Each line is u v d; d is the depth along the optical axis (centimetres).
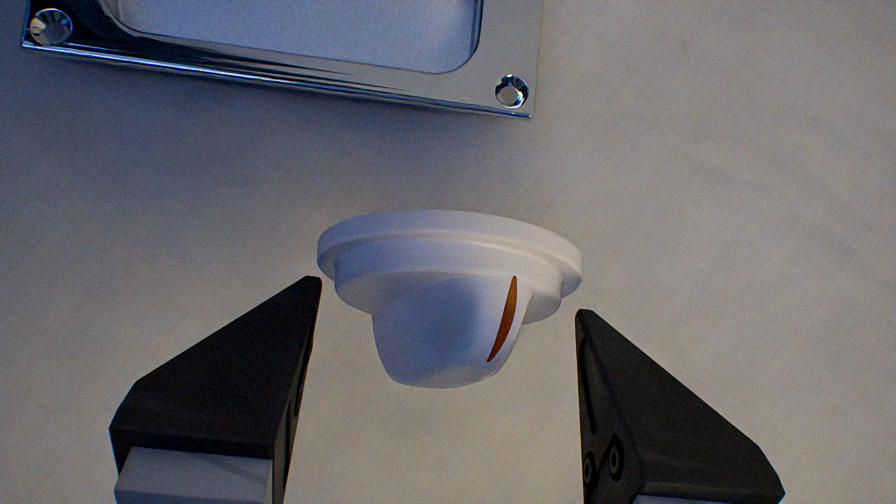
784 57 25.5
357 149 23.1
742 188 24.8
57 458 21.0
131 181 22.0
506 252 14.3
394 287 15.3
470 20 23.7
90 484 21.0
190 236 22.1
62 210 21.6
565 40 24.4
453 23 23.6
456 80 22.2
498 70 22.4
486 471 22.7
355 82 21.8
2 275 21.2
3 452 20.8
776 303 24.6
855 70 25.9
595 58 24.5
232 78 21.3
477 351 14.3
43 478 20.9
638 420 13.9
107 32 20.9
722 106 25.0
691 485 12.5
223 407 12.3
